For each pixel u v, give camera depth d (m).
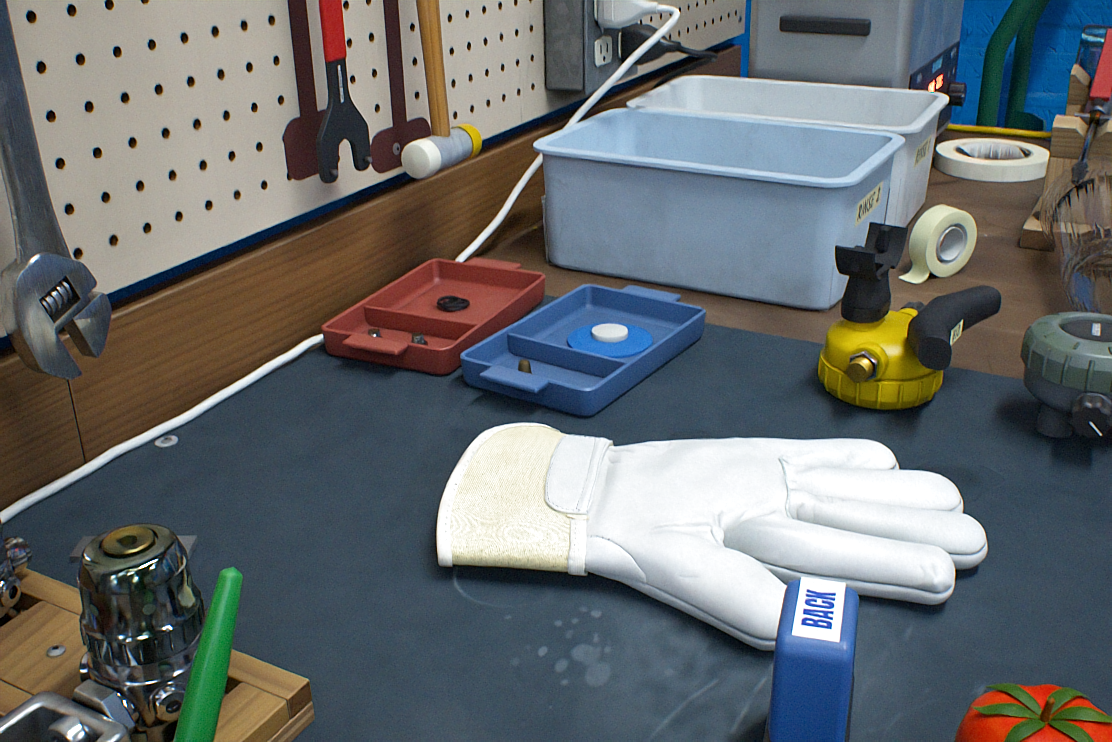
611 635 0.526
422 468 0.671
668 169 0.892
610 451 0.633
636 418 0.722
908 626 0.527
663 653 0.514
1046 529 0.596
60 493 0.655
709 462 0.598
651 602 0.548
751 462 0.599
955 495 0.590
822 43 1.156
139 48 0.655
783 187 0.850
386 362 0.798
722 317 0.877
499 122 1.006
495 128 1.003
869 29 1.121
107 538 0.434
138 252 0.682
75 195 0.636
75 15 0.614
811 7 1.148
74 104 0.624
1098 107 0.973
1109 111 0.976
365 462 0.679
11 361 0.622
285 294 0.806
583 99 1.191
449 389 0.766
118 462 0.686
